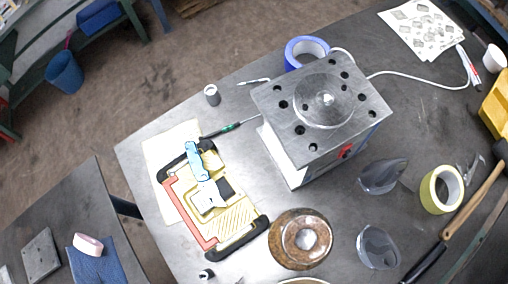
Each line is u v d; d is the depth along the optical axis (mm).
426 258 437
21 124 1653
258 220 494
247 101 628
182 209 510
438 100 599
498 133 517
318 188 542
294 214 431
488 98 549
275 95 434
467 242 455
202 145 556
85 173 566
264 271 486
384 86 622
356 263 477
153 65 1708
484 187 472
